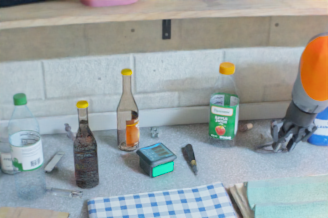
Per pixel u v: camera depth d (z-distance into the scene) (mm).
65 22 1388
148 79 1772
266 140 1792
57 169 1649
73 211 1505
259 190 1526
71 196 1540
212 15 1440
